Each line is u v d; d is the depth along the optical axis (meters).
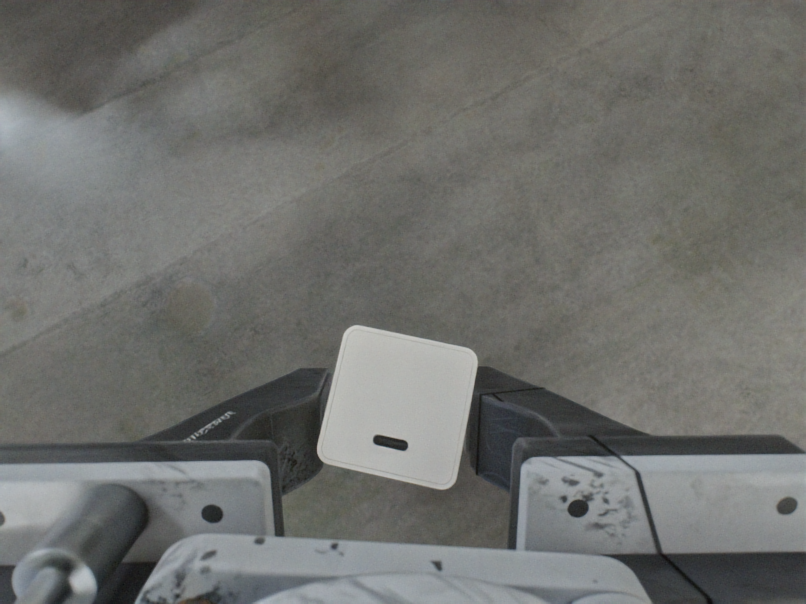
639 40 0.202
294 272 0.187
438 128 0.197
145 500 0.069
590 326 0.181
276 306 0.185
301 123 0.198
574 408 0.114
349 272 0.187
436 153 0.195
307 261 0.188
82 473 0.069
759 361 0.177
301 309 0.184
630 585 0.054
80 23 0.209
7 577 0.069
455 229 0.189
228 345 0.182
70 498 0.068
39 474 0.069
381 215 0.190
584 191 0.191
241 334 0.183
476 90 0.199
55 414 0.179
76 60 0.206
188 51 0.205
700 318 0.181
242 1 0.209
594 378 0.177
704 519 0.071
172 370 0.181
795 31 0.201
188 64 0.204
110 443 0.077
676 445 0.076
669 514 0.071
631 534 0.072
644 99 0.197
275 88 0.201
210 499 0.069
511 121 0.197
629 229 0.187
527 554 0.056
